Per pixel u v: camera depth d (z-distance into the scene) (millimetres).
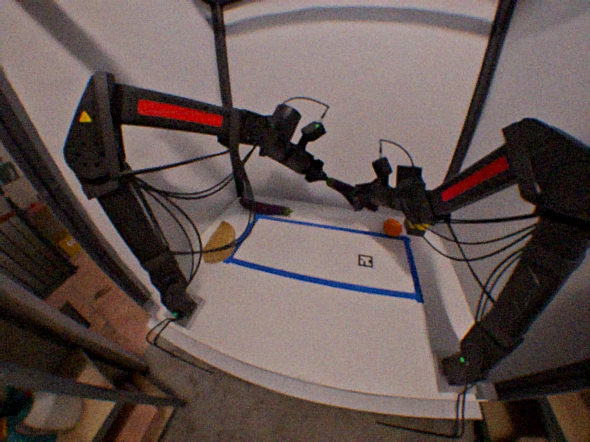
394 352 292
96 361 557
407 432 583
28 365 306
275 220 657
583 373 81
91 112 118
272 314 381
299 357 304
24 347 306
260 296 419
